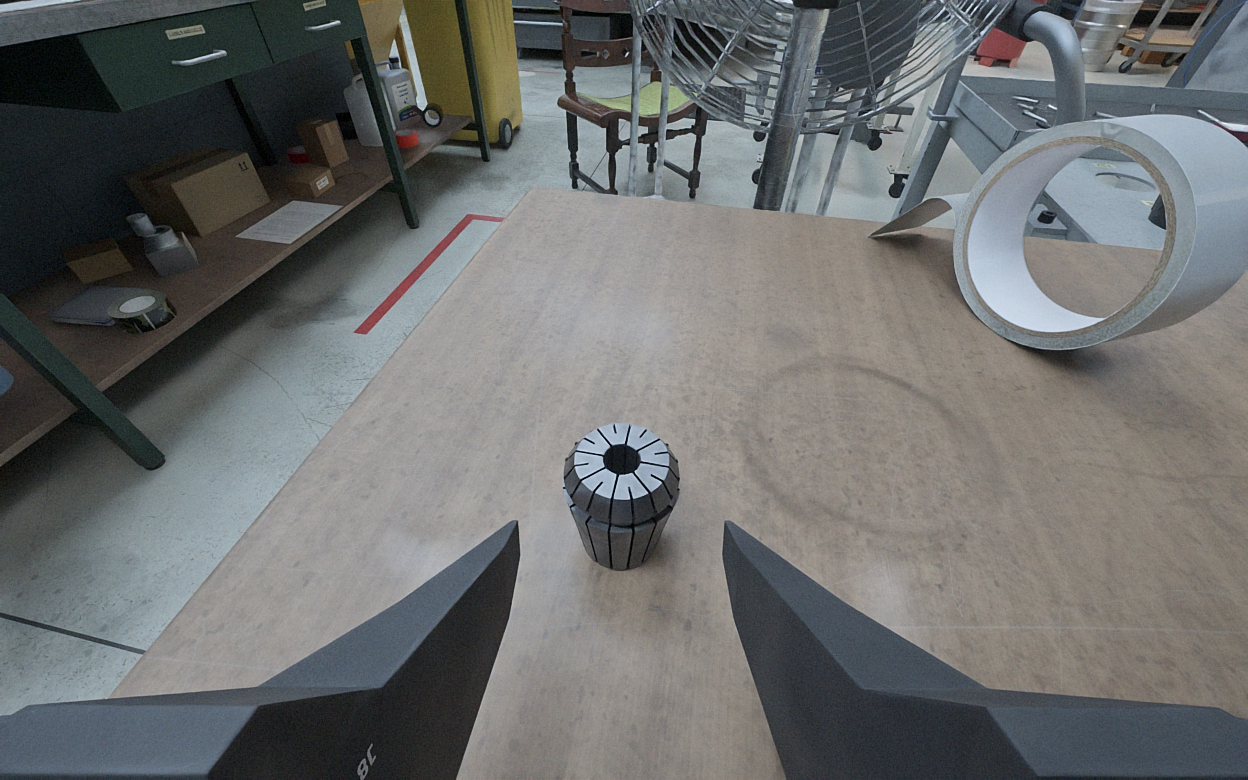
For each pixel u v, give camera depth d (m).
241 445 1.317
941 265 0.287
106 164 1.633
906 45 0.508
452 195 2.466
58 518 1.155
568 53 2.132
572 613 0.143
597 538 0.135
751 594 0.099
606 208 0.335
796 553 0.157
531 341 0.232
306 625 0.139
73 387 1.059
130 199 1.715
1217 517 0.169
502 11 2.677
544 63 4.557
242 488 1.221
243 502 1.193
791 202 1.157
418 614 0.081
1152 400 0.210
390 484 0.174
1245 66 1.846
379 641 0.074
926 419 0.200
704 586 0.149
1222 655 0.137
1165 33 5.076
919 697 0.054
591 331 0.238
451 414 0.198
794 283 0.271
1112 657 0.137
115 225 1.683
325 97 2.473
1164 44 4.403
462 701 0.089
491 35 2.600
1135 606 0.147
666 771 0.117
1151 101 0.758
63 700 0.894
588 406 0.202
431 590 0.088
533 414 0.198
